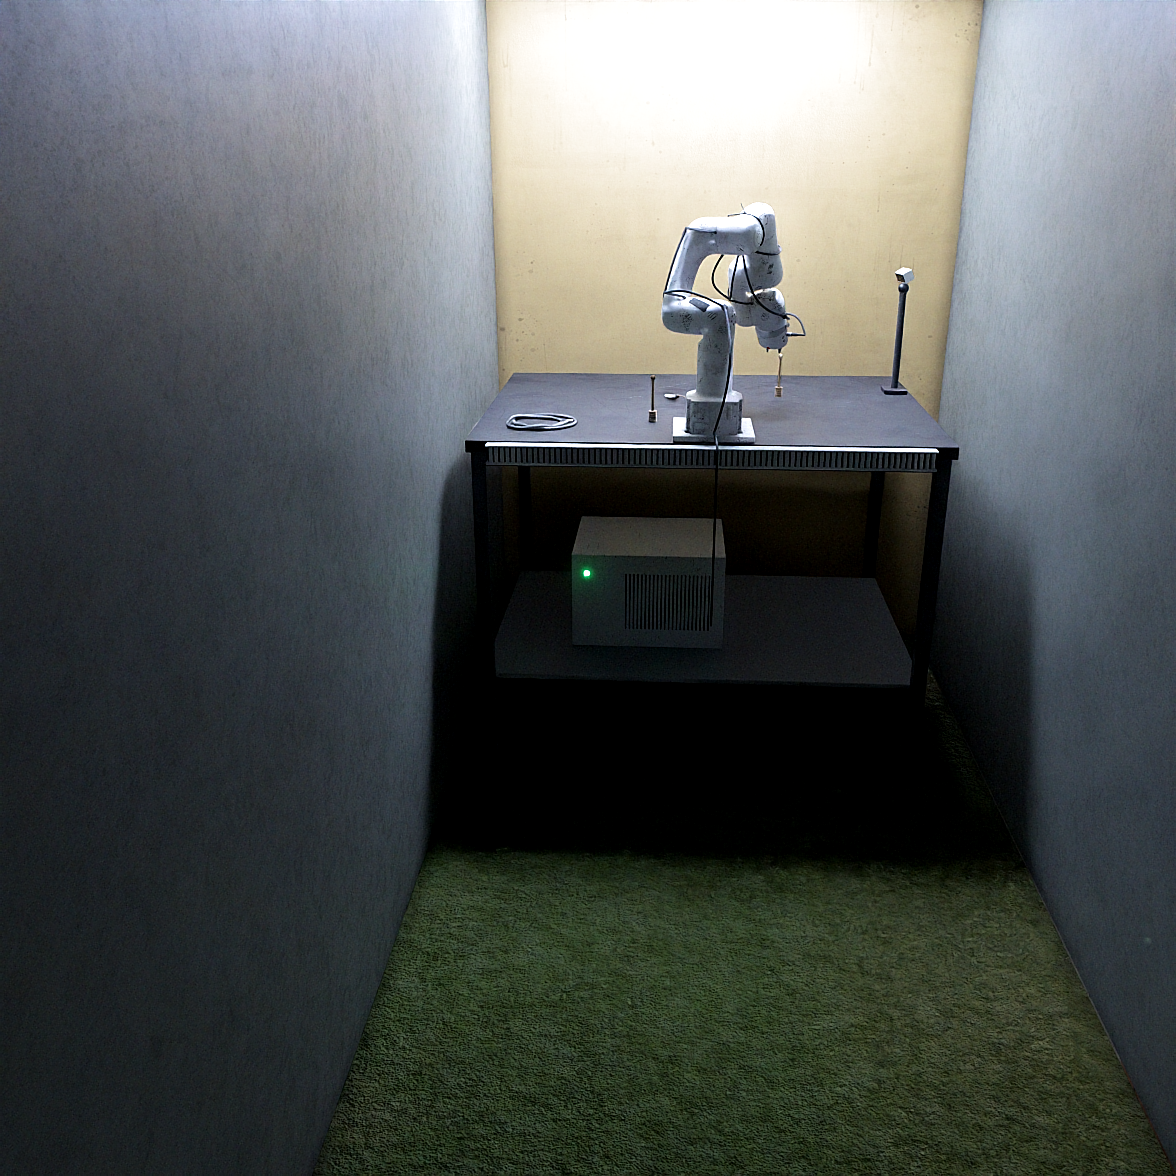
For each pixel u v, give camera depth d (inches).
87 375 39.05
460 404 108.17
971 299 116.55
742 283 104.22
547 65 119.29
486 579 104.80
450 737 106.81
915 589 137.51
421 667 93.46
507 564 139.95
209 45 48.58
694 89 119.16
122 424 41.61
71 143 37.69
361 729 75.37
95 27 39.07
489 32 118.53
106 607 40.72
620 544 114.95
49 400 36.70
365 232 73.69
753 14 116.25
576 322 128.73
